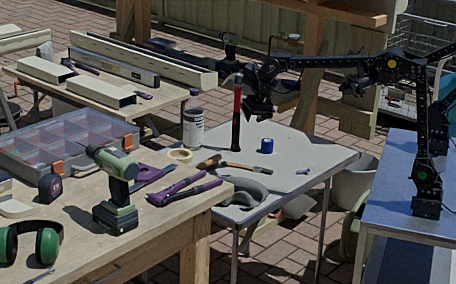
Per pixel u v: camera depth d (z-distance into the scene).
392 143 3.003
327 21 5.952
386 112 5.021
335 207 3.979
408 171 2.770
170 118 5.018
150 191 2.217
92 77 3.355
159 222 2.054
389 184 2.665
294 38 5.904
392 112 4.991
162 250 2.190
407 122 5.144
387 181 2.686
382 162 2.833
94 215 2.028
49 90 3.236
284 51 6.285
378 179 2.698
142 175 2.263
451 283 2.992
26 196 2.155
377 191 2.611
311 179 2.734
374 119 3.695
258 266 3.429
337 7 3.538
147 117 3.325
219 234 3.674
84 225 2.021
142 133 4.529
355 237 3.413
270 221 3.722
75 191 2.196
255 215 2.475
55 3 7.770
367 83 2.936
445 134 2.897
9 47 3.671
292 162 2.860
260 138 3.057
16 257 1.865
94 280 1.991
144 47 4.197
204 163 2.709
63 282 1.814
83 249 1.912
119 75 3.385
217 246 3.571
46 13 7.370
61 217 2.055
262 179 2.716
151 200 2.142
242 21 6.497
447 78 4.235
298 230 3.743
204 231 2.319
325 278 3.364
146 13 4.400
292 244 3.622
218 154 2.785
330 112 3.785
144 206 2.132
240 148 2.931
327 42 3.655
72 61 3.550
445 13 5.283
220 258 3.477
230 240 3.627
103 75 3.386
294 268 3.426
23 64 3.352
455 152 2.949
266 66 2.434
